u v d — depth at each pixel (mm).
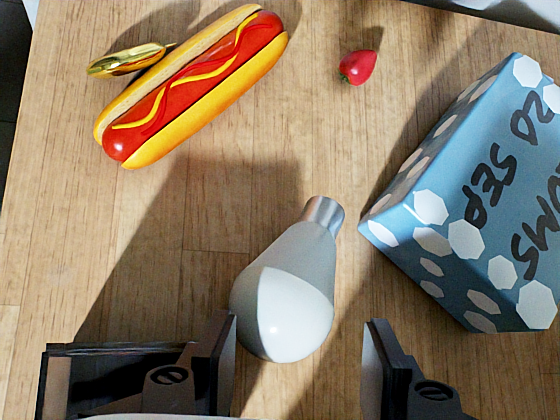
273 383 289
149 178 301
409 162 333
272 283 246
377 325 155
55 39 308
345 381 301
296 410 289
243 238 308
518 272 277
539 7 427
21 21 1241
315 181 332
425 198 272
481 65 401
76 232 282
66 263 276
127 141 274
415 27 393
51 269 273
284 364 294
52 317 267
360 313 316
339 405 296
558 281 283
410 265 314
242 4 353
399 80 374
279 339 243
